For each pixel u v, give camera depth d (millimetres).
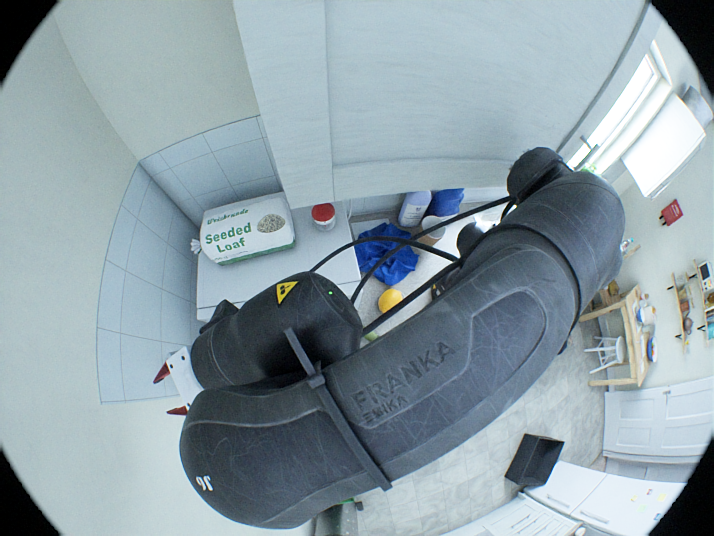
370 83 182
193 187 581
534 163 199
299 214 633
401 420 72
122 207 355
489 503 1040
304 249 593
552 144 275
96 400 184
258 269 569
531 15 81
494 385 72
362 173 301
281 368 176
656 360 705
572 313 76
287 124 203
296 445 73
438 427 70
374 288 842
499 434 1324
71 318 183
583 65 111
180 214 640
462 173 332
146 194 452
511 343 75
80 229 225
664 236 693
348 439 68
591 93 149
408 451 68
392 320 800
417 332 85
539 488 898
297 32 115
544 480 934
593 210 103
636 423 658
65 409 100
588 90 146
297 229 615
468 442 1319
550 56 122
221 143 481
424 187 356
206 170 543
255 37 108
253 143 517
